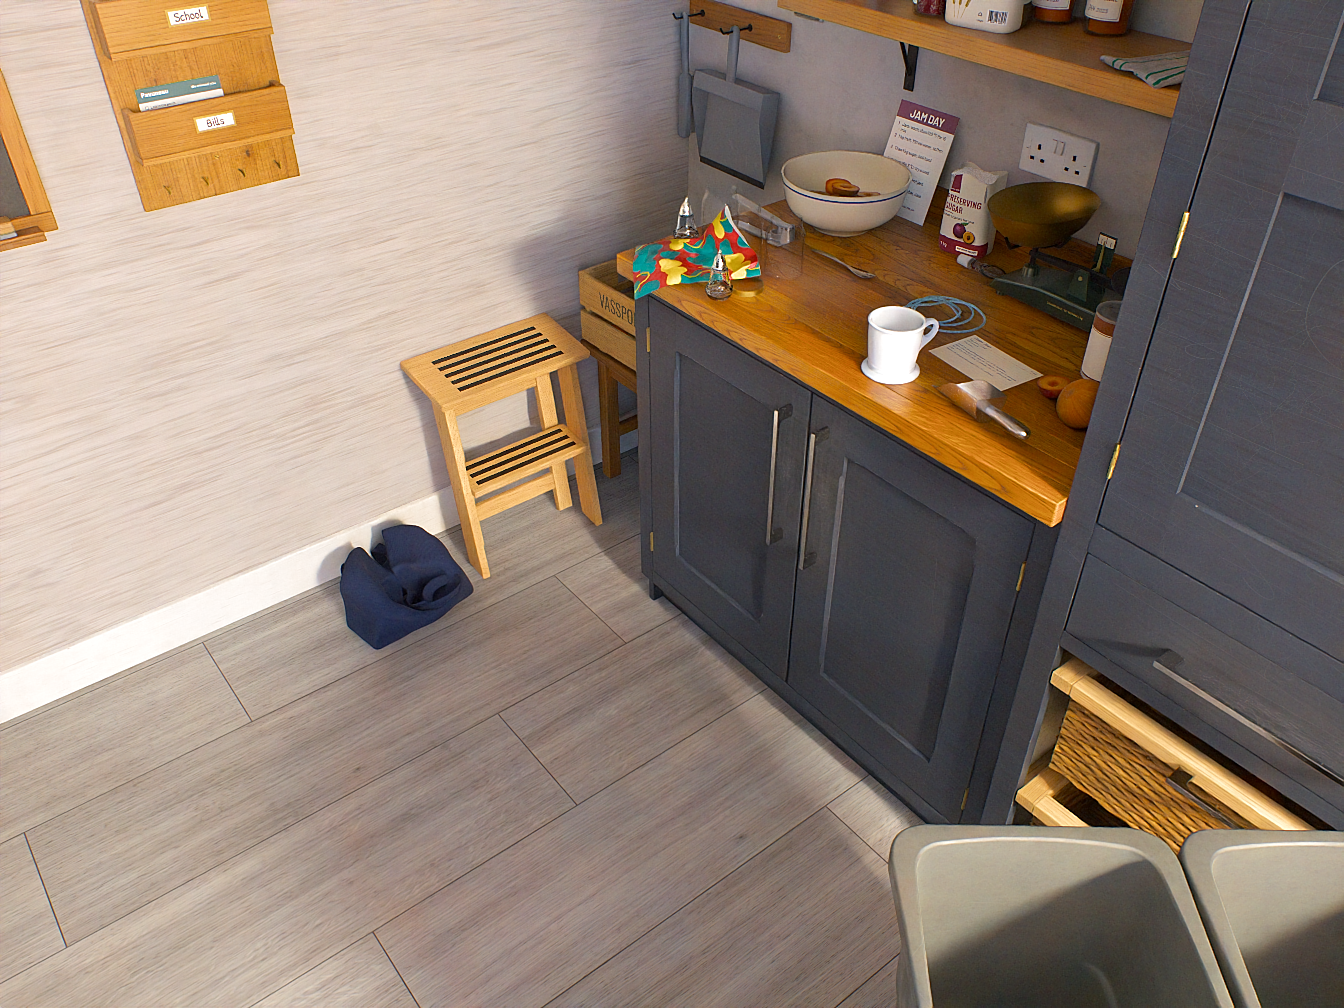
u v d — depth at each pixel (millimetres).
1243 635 1320
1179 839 1557
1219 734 1404
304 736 2307
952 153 2131
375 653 2501
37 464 2134
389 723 2335
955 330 1829
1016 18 1722
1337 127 1029
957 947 1179
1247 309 1173
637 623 2580
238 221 2152
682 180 2811
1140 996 1088
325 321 2373
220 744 2290
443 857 2072
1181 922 1005
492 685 2422
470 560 2731
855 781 2213
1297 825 1386
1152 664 1448
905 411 1630
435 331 2562
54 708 2369
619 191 2701
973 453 1542
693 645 2521
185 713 2358
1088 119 1878
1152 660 1445
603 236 2738
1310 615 1240
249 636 2546
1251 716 1355
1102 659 1514
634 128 2638
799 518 1994
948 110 2100
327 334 2391
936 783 1968
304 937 1941
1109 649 1497
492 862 2063
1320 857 1081
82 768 2240
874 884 2025
